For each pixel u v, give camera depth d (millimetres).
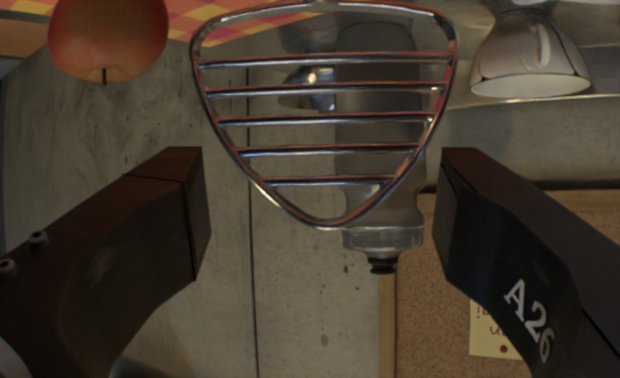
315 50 456
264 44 430
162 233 101
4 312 64
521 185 101
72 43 215
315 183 232
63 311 68
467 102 485
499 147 481
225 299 719
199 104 746
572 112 434
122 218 90
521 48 312
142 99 840
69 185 1022
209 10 333
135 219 93
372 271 393
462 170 107
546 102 450
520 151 468
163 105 802
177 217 104
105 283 85
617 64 390
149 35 233
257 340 683
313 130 619
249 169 233
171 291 108
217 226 725
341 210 596
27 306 66
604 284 70
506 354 462
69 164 1021
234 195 703
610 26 343
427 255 518
